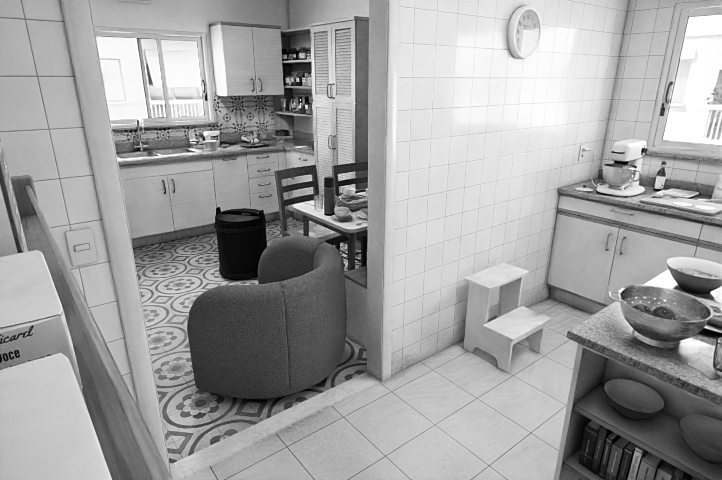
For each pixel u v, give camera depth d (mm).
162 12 4791
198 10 4998
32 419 163
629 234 3034
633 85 3358
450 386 2613
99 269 1574
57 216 1458
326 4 5011
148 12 4713
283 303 2227
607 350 1362
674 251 2846
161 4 4766
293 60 5264
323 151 4743
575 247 3348
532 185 3116
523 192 3070
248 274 3965
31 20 1296
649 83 3275
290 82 5598
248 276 3965
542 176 3165
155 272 4138
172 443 2202
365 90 4209
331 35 4250
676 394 1452
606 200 3081
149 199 4637
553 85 2964
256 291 2195
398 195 2361
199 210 4985
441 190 2556
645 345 1368
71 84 1391
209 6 5056
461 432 2274
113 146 1496
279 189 3712
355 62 4067
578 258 3347
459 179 2627
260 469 2057
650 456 1415
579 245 3321
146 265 4292
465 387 2605
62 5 1323
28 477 140
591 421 1558
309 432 2272
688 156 3150
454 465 2080
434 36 2234
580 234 3299
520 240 3203
